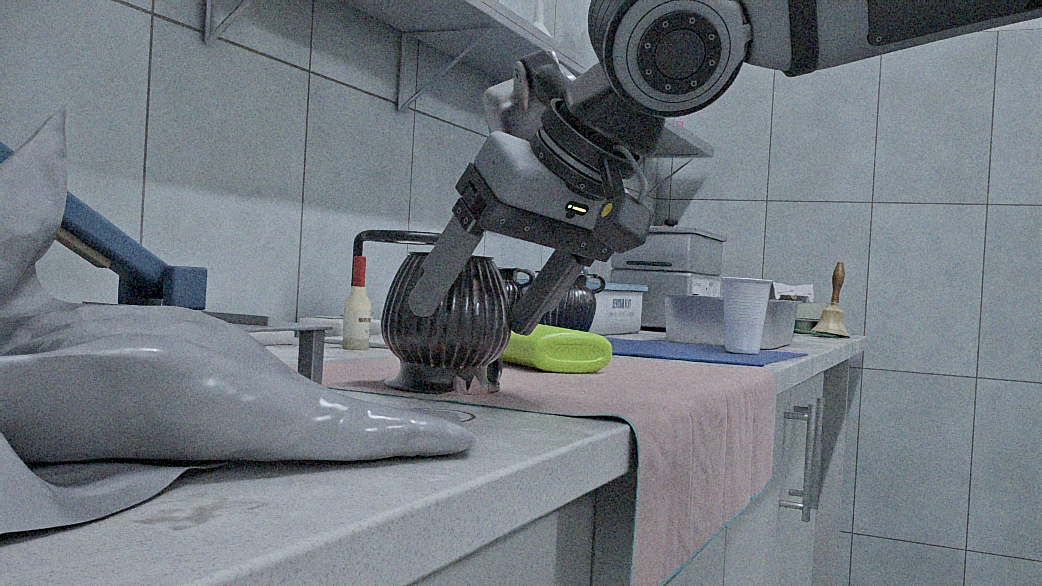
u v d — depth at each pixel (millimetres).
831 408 2279
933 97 2260
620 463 555
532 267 1809
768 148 2414
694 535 703
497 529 404
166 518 299
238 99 1048
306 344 614
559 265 670
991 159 2209
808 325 2159
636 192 2372
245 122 1060
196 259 1003
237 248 1060
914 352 2270
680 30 531
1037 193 2170
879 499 2298
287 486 355
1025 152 2181
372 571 316
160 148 949
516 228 598
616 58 544
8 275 388
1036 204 2171
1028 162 2178
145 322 477
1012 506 2183
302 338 616
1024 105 2183
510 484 414
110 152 894
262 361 514
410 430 407
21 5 801
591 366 867
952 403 2236
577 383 778
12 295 492
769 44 549
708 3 529
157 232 952
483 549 486
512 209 586
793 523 1541
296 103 1140
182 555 264
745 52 550
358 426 391
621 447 555
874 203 2311
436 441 417
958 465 2229
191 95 984
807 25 544
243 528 294
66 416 320
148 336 342
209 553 267
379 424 398
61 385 311
